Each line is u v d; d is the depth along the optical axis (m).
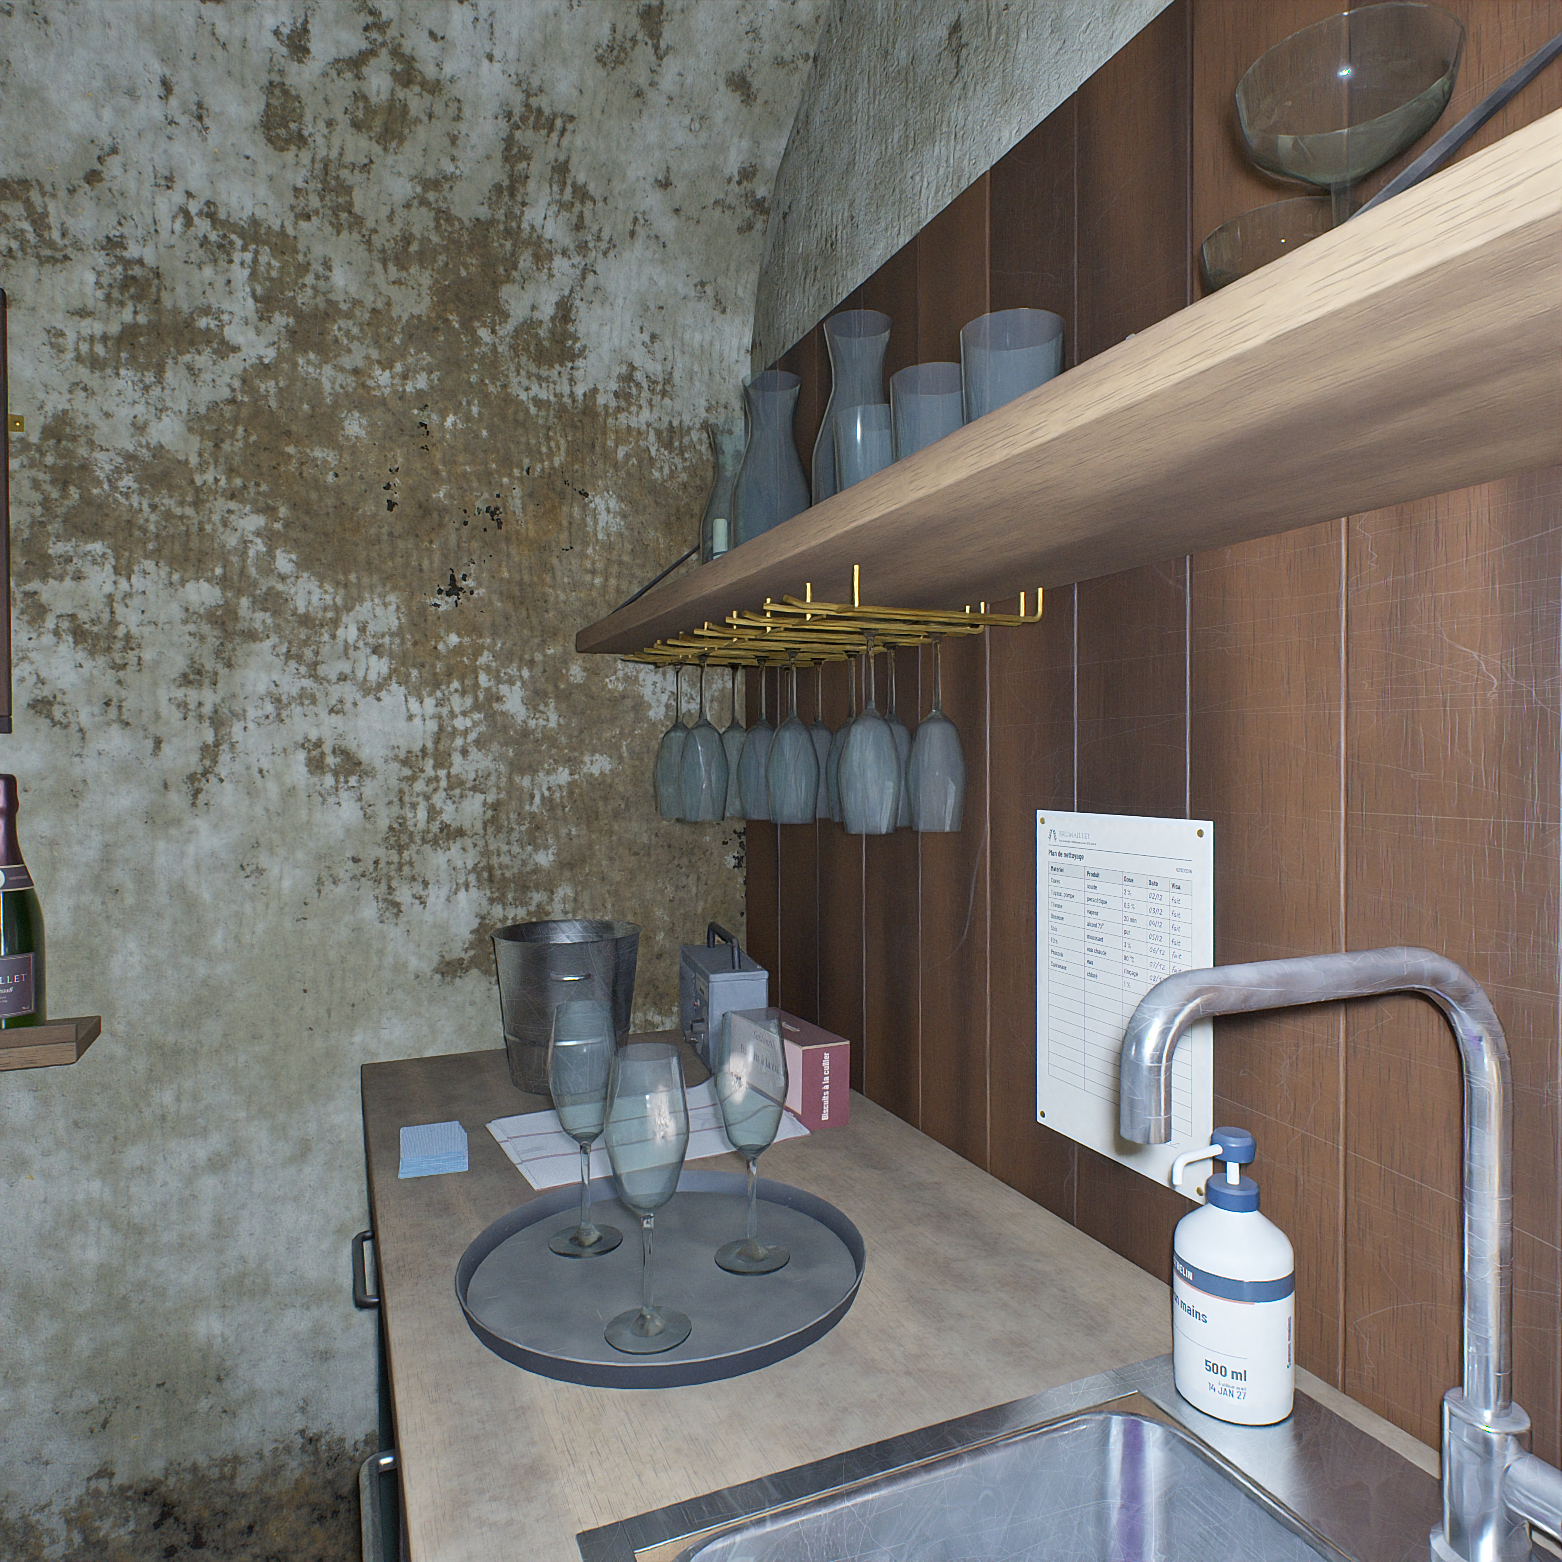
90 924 1.383
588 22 1.430
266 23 1.335
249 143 1.409
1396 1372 0.681
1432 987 0.521
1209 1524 0.641
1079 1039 0.961
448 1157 1.101
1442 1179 0.652
